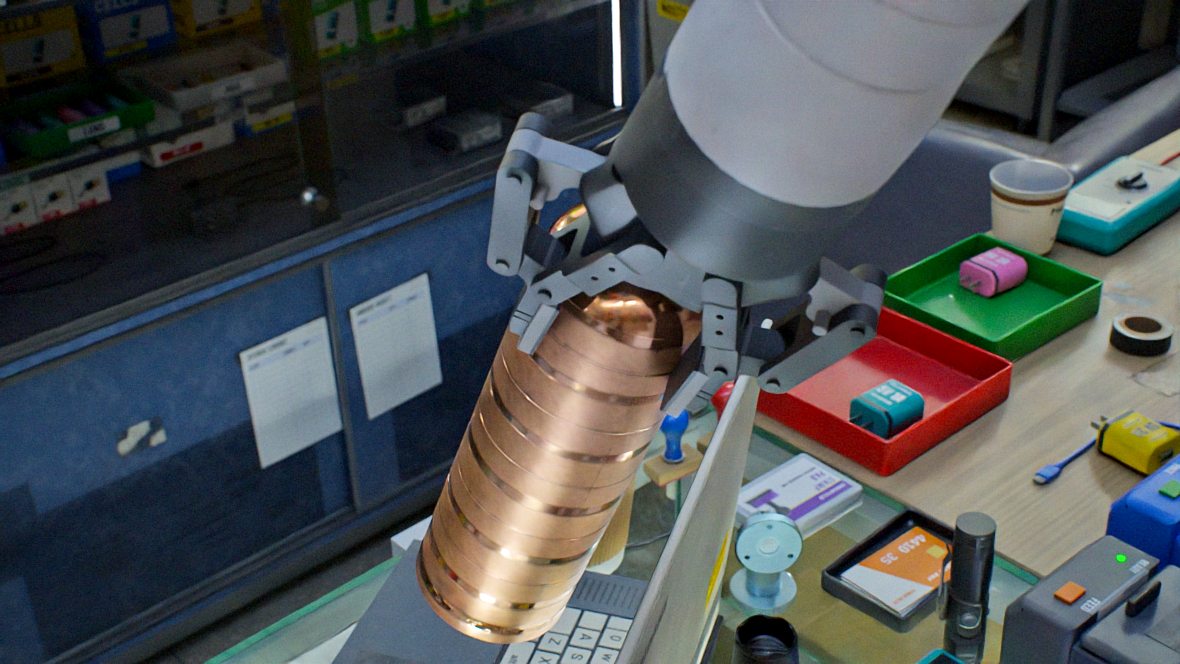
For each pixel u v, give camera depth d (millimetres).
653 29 4425
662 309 569
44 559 2198
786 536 1070
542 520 636
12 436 2093
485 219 2514
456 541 665
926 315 1404
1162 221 1613
